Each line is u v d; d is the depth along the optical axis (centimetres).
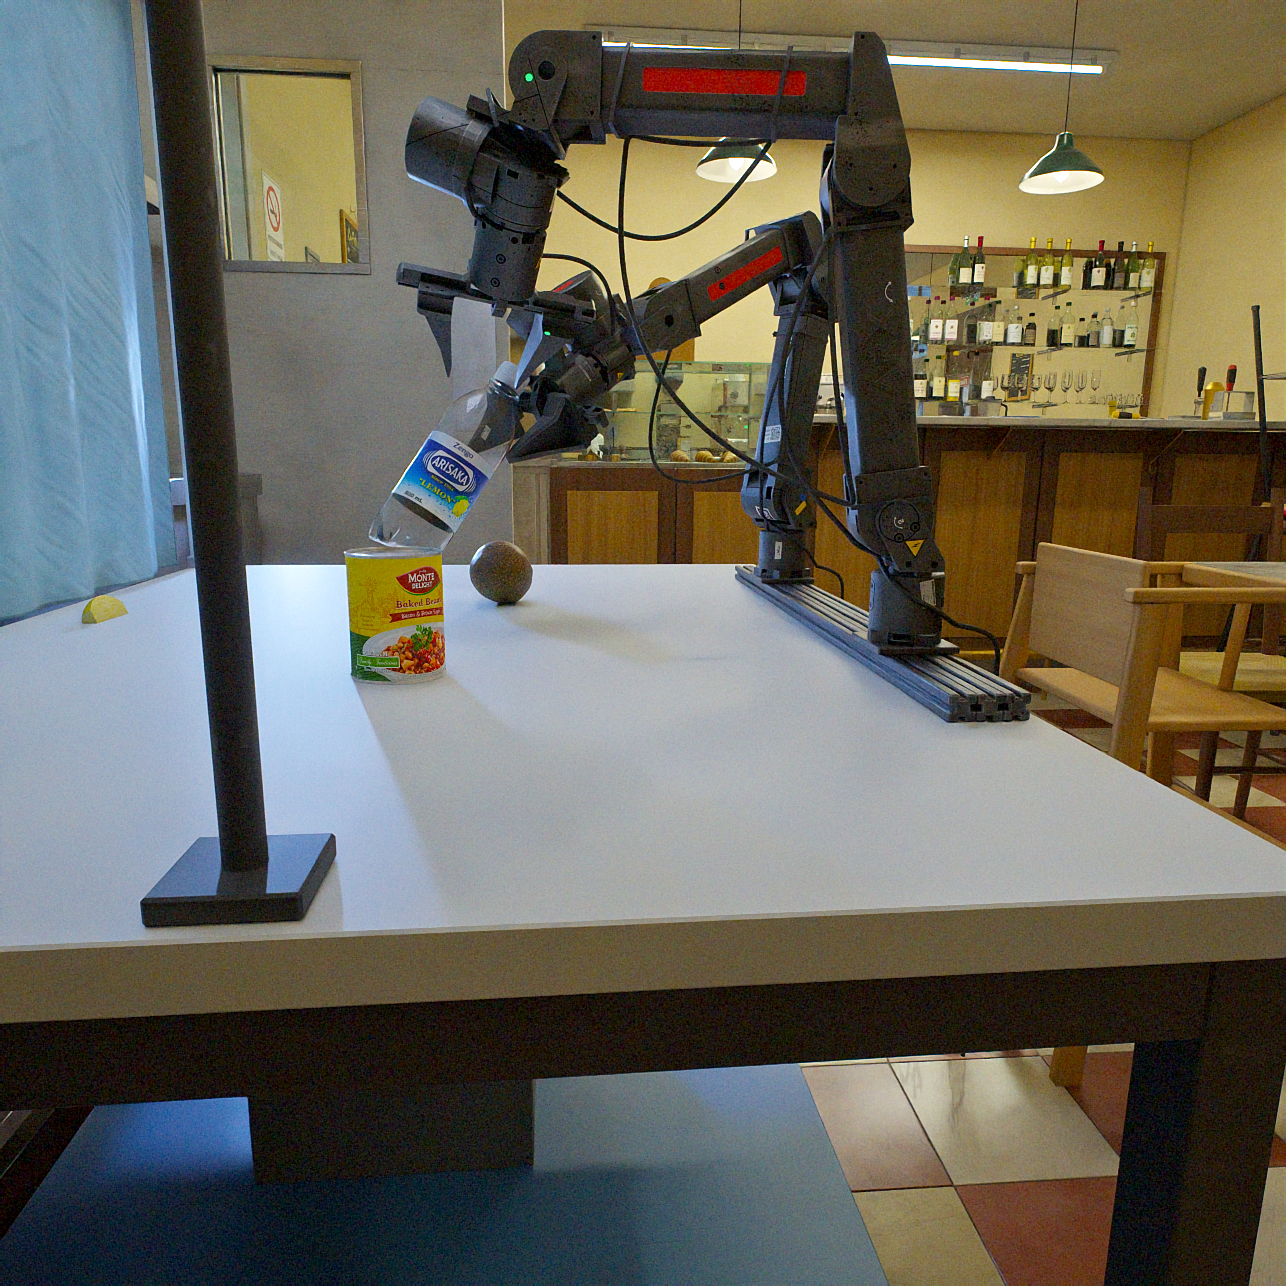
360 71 195.4
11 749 55.9
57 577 108.4
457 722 62.4
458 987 35.9
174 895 35.2
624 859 41.5
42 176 104.6
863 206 68.6
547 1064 38.1
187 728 60.5
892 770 53.7
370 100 197.0
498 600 110.0
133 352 128.6
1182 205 577.2
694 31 428.3
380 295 204.9
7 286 99.1
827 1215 87.8
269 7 191.9
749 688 72.4
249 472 210.0
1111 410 407.2
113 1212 87.3
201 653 82.9
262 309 203.4
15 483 98.8
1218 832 45.2
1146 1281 45.4
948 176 561.9
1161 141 568.4
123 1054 36.0
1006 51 441.5
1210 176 553.7
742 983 37.1
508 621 100.2
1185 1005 40.8
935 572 77.6
